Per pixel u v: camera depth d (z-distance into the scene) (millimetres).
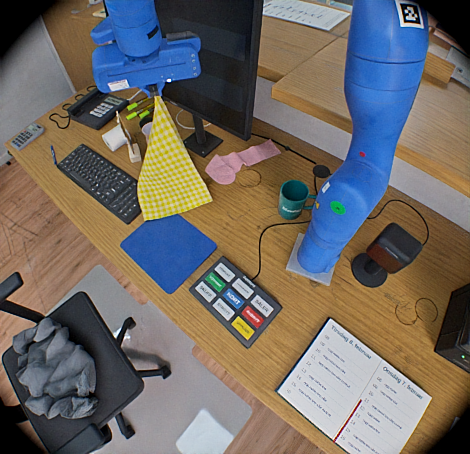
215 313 612
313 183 826
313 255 585
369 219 752
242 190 821
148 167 695
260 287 661
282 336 600
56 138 995
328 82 531
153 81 465
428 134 445
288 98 521
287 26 690
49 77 1955
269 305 618
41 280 1467
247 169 864
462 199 671
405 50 224
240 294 633
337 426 490
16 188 1856
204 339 602
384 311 618
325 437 491
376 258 580
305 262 637
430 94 514
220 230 749
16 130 1972
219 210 785
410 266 673
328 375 542
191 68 458
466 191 400
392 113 286
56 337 771
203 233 746
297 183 718
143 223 765
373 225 741
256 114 990
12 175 1933
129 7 302
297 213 727
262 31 673
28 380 711
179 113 1030
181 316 630
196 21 490
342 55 596
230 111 605
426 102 497
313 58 586
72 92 2198
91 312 919
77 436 546
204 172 864
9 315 1357
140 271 693
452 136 443
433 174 425
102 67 394
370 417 493
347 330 600
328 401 515
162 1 502
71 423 724
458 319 529
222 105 608
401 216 754
